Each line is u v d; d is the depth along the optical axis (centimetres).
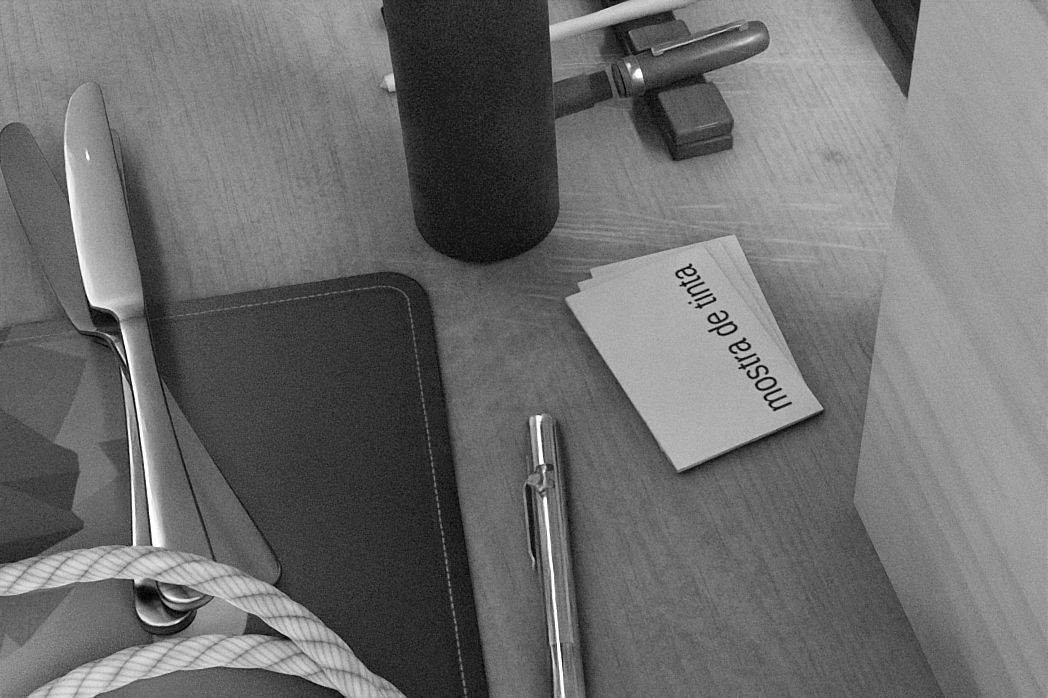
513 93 63.1
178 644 58.1
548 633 57.9
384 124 74.1
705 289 67.0
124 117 75.3
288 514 62.2
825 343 65.7
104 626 59.9
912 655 57.7
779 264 68.2
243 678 58.4
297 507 62.4
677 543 60.8
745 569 60.0
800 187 70.5
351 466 63.3
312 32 77.9
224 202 71.9
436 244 69.1
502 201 66.6
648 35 74.0
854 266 67.9
